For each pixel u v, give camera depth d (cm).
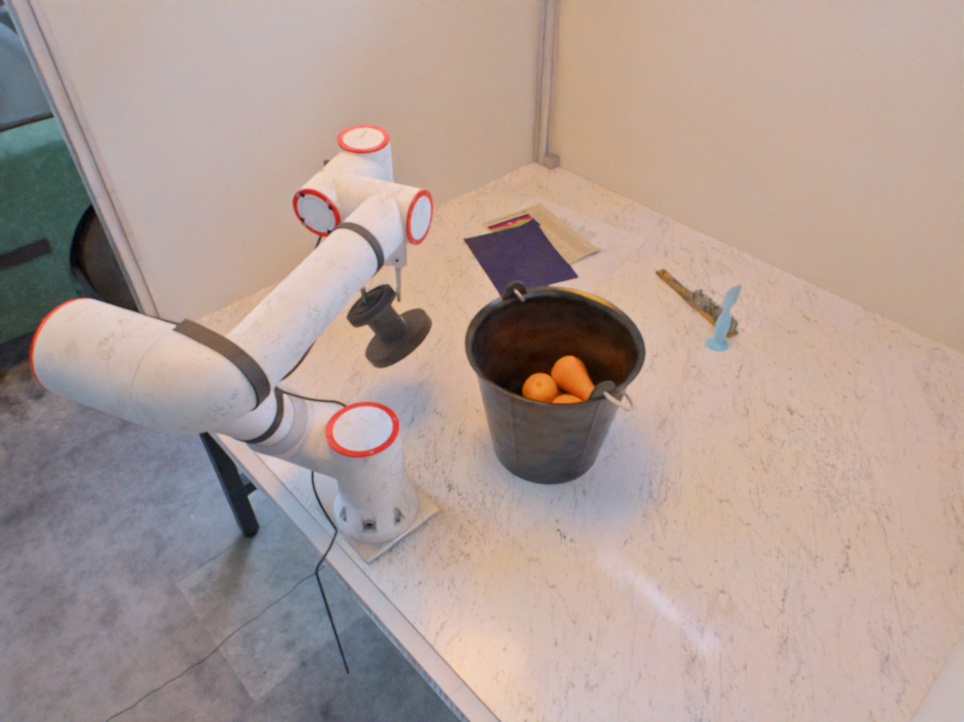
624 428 140.8
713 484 130.6
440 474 132.4
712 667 105.7
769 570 117.6
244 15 138.3
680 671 105.3
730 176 178.6
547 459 123.5
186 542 210.1
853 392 148.1
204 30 134.5
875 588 115.1
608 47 186.9
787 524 124.2
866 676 104.7
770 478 131.6
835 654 107.1
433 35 172.2
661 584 115.7
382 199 96.2
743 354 156.8
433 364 154.6
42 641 187.9
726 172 178.9
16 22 112.7
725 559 119.1
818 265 172.5
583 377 131.5
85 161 127.8
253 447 110.2
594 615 111.8
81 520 215.9
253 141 153.1
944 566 118.1
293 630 190.1
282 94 152.3
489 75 191.8
